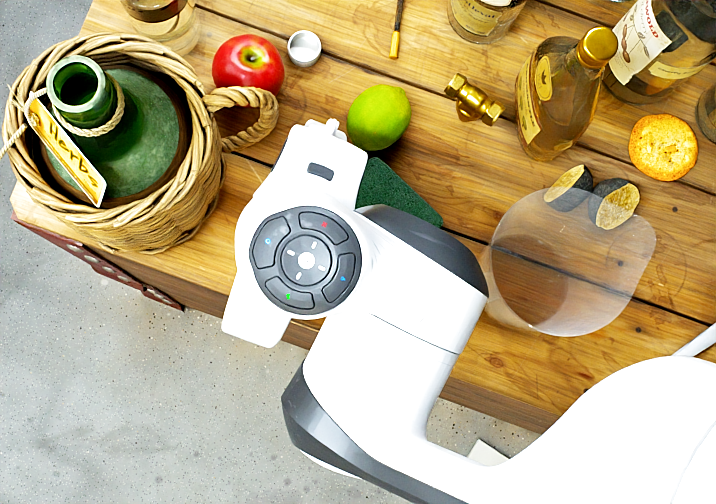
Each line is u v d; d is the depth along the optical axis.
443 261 0.660
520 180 0.989
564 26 1.014
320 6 1.002
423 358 0.661
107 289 1.805
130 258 0.956
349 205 0.758
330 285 0.612
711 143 1.005
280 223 0.615
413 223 0.670
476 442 1.799
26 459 1.755
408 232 0.664
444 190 0.983
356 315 0.667
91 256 1.093
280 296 0.614
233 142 0.916
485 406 1.370
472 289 0.668
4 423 1.762
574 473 0.523
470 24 0.960
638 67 0.918
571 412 0.540
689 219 0.993
